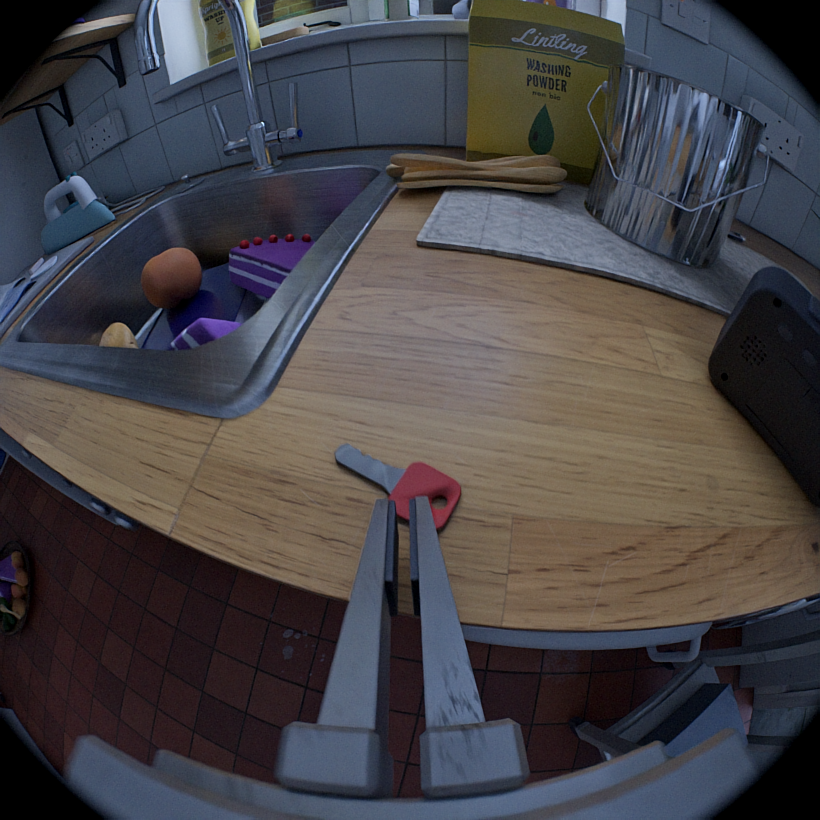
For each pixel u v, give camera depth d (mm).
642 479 118
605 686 650
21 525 908
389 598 74
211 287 418
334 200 431
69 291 317
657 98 133
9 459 1138
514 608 95
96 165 472
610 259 214
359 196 298
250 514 117
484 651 764
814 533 84
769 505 100
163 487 124
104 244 358
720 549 95
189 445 136
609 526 108
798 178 229
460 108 394
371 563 76
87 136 375
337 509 119
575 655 725
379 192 301
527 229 238
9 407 162
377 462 127
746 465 115
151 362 169
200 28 311
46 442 139
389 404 146
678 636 247
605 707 610
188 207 455
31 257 474
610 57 199
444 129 429
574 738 569
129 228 397
